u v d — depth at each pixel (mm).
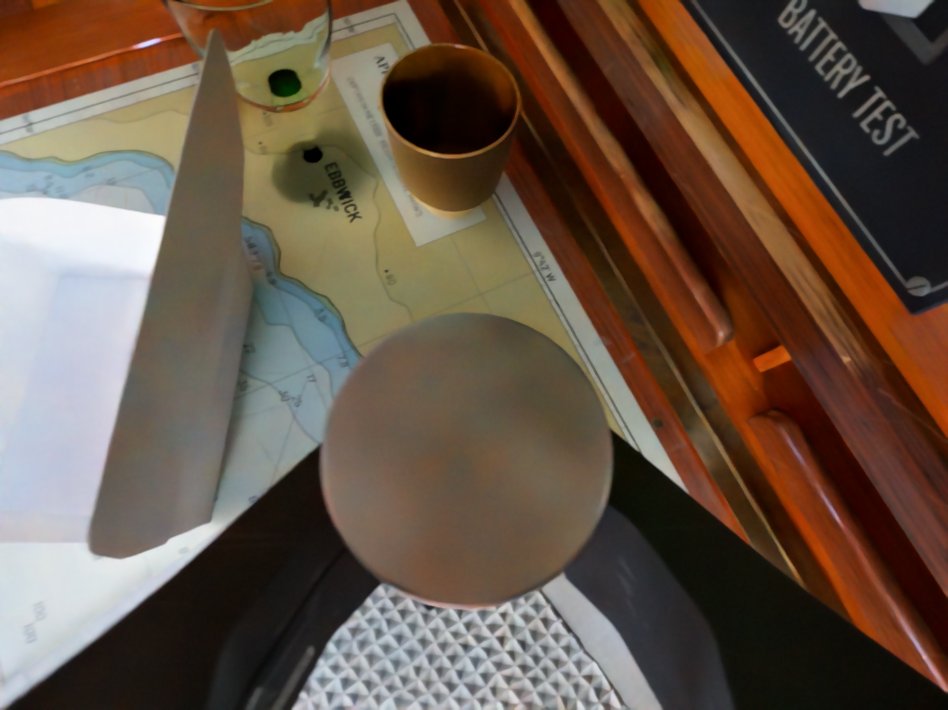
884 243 140
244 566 73
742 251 176
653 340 346
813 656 59
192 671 59
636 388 336
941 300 133
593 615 290
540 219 369
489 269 355
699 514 80
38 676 266
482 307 346
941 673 270
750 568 70
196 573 72
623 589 85
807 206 159
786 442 306
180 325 156
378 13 416
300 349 330
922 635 274
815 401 341
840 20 130
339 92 391
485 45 409
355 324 337
